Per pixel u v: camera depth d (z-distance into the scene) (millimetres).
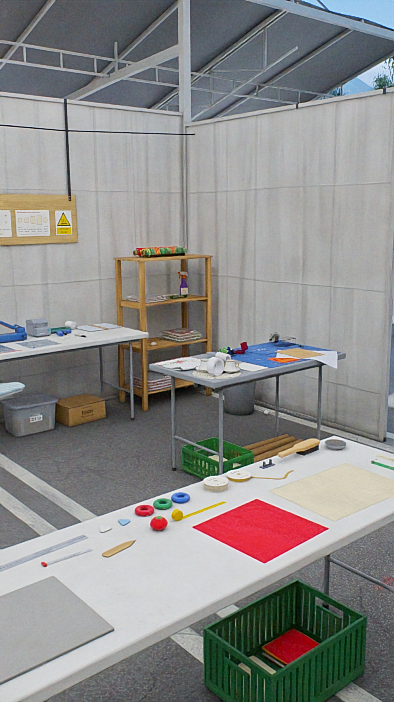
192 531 2007
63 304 5693
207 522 2062
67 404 5420
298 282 5395
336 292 5100
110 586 1714
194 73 7741
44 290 5557
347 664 2369
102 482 4233
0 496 4033
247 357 4413
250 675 2382
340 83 9408
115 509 3843
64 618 1566
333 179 4981
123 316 6112
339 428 5244
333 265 5088
